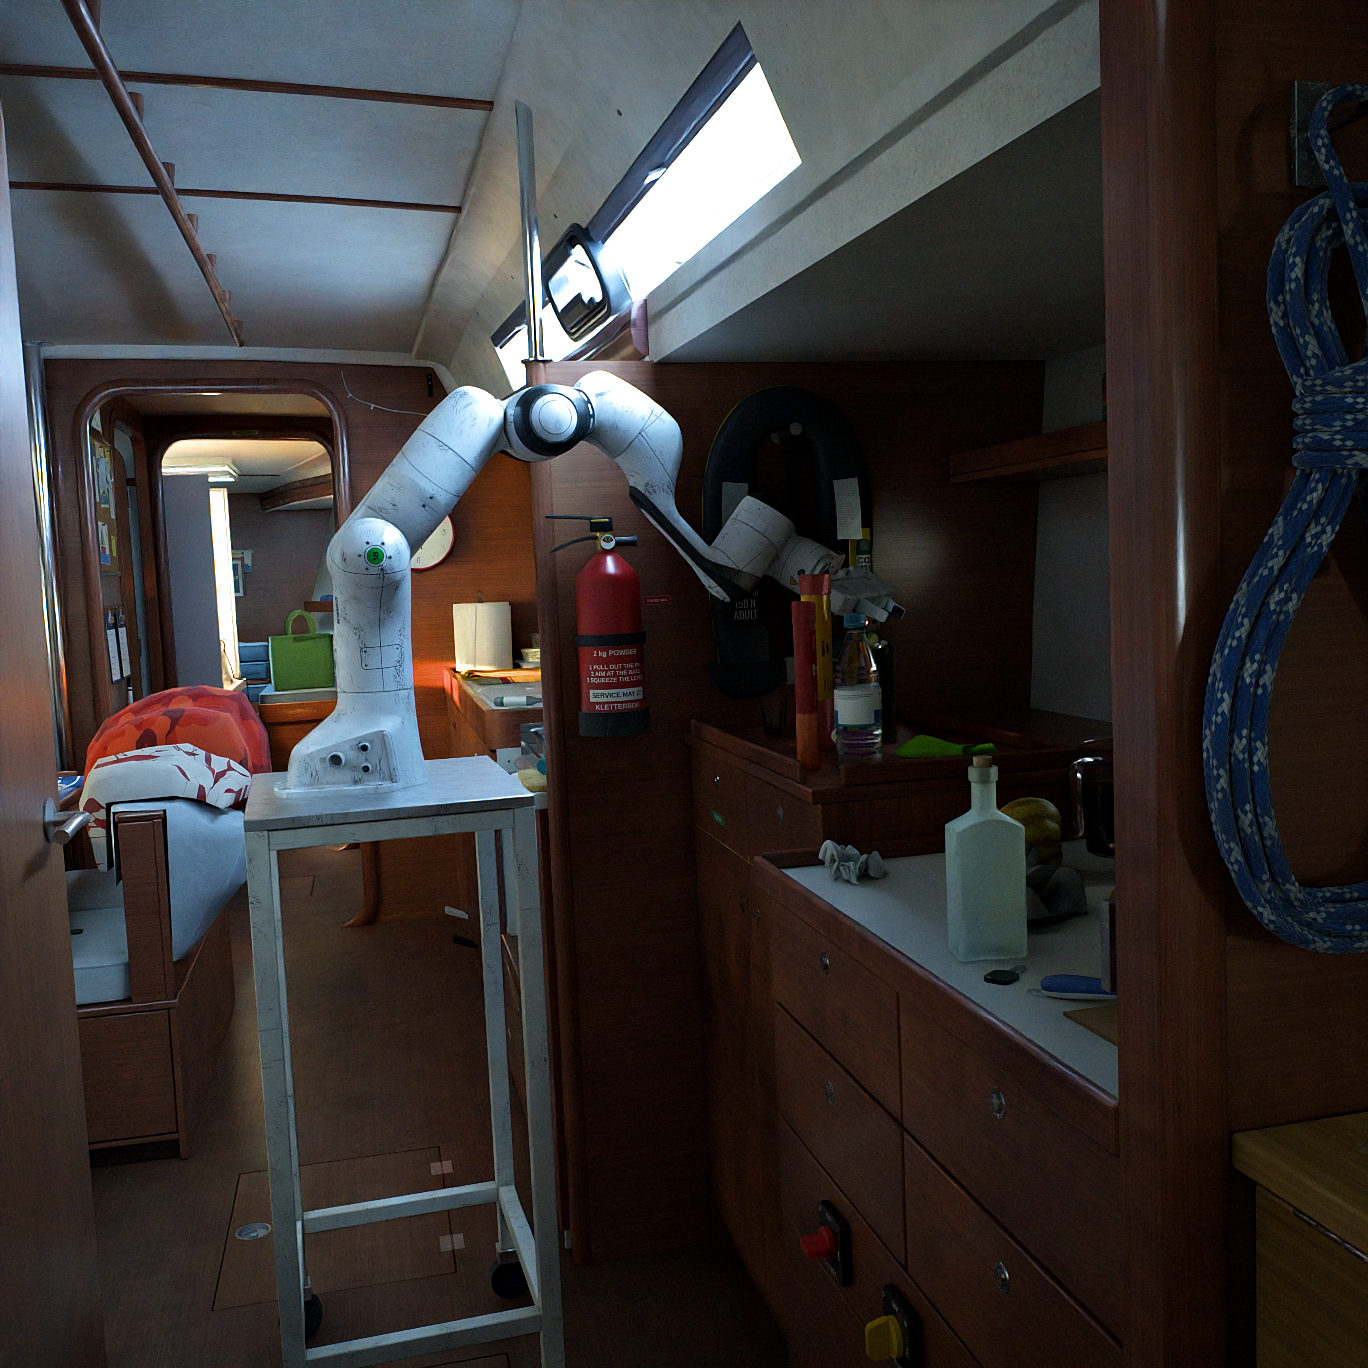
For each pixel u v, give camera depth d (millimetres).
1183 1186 801
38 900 1365
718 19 1580
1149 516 771
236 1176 2843
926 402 2459
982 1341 1138
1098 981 1114
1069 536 2416
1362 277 731
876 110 1352
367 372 4781
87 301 3928
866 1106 1382
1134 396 778
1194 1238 805
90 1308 1474
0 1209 1166
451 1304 2303
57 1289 1339
